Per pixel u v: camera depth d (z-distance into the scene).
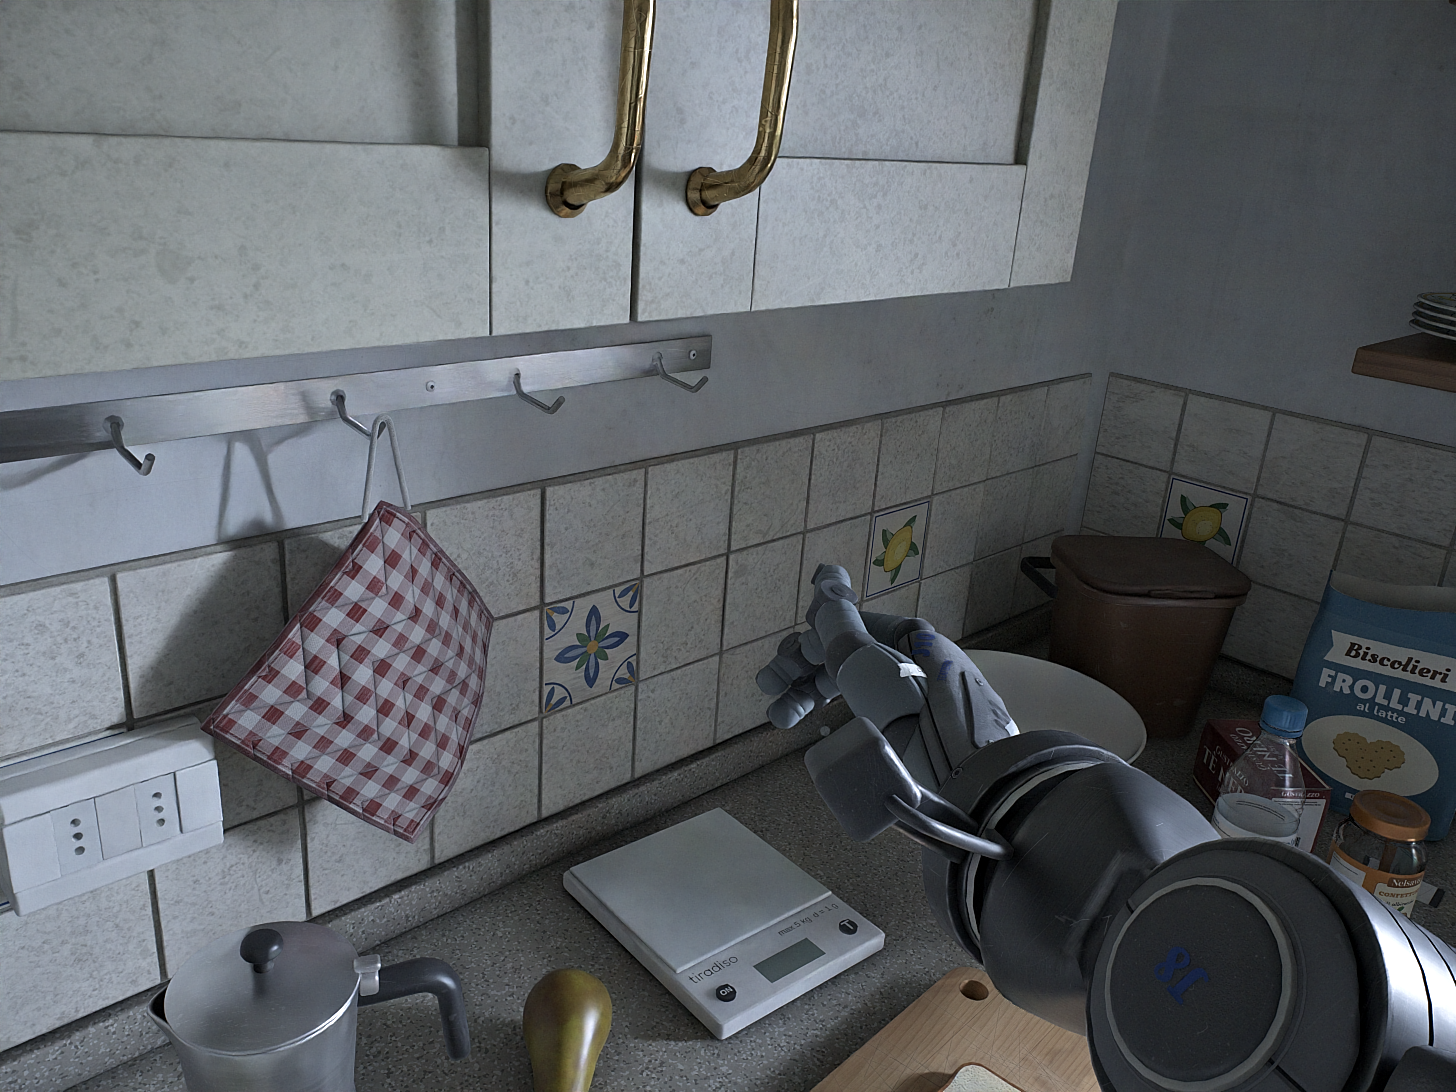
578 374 0.869
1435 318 1.045
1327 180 1.209
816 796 1.120
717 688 1.094
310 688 0.717
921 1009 0.835
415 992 0.620
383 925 0.883
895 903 0.975
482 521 0.843
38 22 0.324
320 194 0.386
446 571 0.784
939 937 0.938
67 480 0.649
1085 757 0.298
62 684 0.671
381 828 0.778
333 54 0.382
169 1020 0.571
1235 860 0.225
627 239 0.479
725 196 0.485
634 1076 0.783
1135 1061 0.216
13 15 0.320
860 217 0.575
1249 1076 0.199
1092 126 0.694
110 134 0.341
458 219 0.423
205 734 0.707
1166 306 1.363
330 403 0.739
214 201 0.363
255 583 0.735
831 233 0.564
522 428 0.854
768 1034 0.827
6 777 0.652
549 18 0.424
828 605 0.392
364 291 0.407
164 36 0.347
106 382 0.647
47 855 0.658
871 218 0.581
